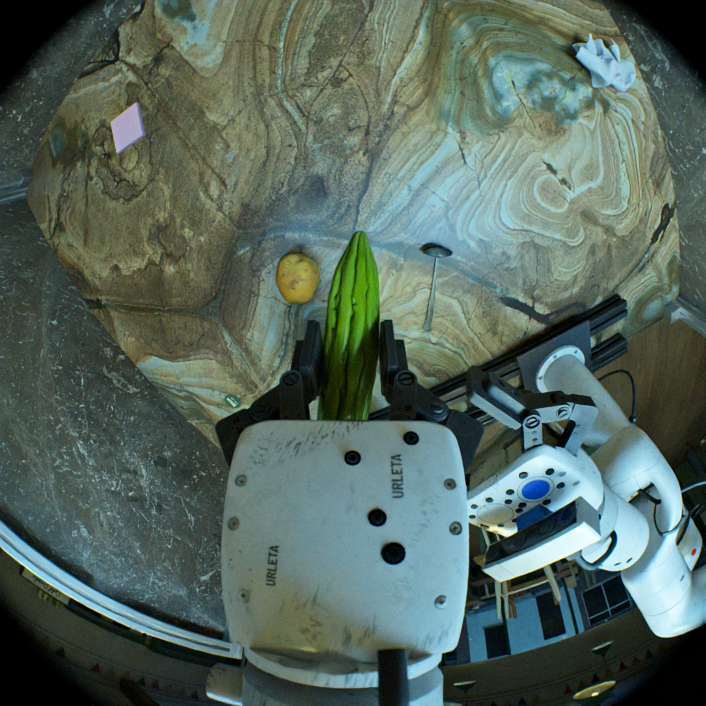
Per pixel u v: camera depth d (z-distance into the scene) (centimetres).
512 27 22.3
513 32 22.9
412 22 24.6
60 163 32.9
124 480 46.3
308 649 5.7
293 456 10.9
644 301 46.5
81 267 47.2
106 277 48.9
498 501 17.3
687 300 41.0
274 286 50.4
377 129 35.8
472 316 52.0
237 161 38.4
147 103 30.3
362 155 38.1
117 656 122.5
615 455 21.8
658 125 24.5
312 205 42.7
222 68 28.9
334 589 7.2
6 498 19.9
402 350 16.7
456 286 49.1
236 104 32.9
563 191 37.7
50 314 41.6
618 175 33.6
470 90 30.8
